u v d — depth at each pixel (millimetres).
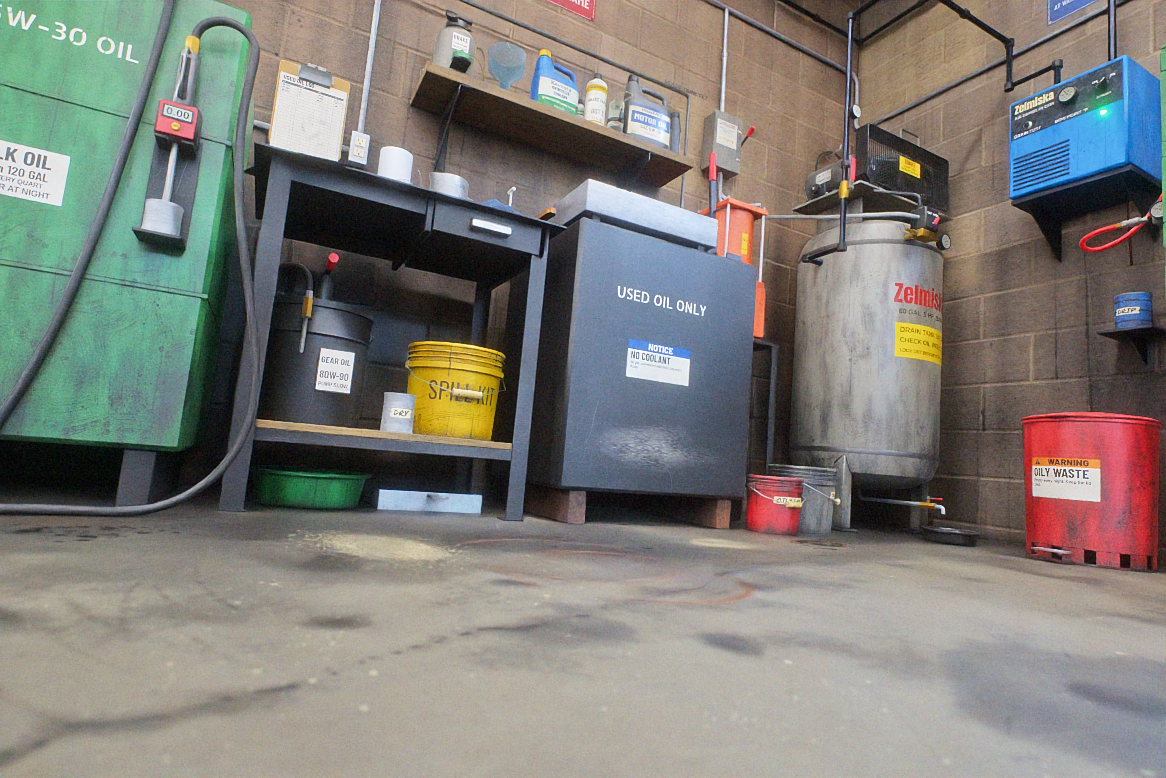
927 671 663
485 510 2011
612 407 1897
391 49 2334
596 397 1873
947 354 2884
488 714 458
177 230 1349
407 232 1938
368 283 2244
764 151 3195
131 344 1348
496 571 1006
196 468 1968
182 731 393
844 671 637
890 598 1073
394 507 1795
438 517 1697
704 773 398
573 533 1603
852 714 521
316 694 467
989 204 2801
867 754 446
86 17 1346
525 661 582
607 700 505
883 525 3008
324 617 667
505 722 447
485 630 671
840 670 639
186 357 1393
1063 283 2495
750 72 3184
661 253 2017
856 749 453
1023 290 2626
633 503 2541
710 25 3076
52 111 1309
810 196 2855
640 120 2545
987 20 2921
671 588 992
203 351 1509
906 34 3315
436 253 1935
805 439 2624
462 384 1808
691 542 1632
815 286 2682
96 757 354
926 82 3167
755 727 477
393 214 1869
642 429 1943
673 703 511
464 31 2240
